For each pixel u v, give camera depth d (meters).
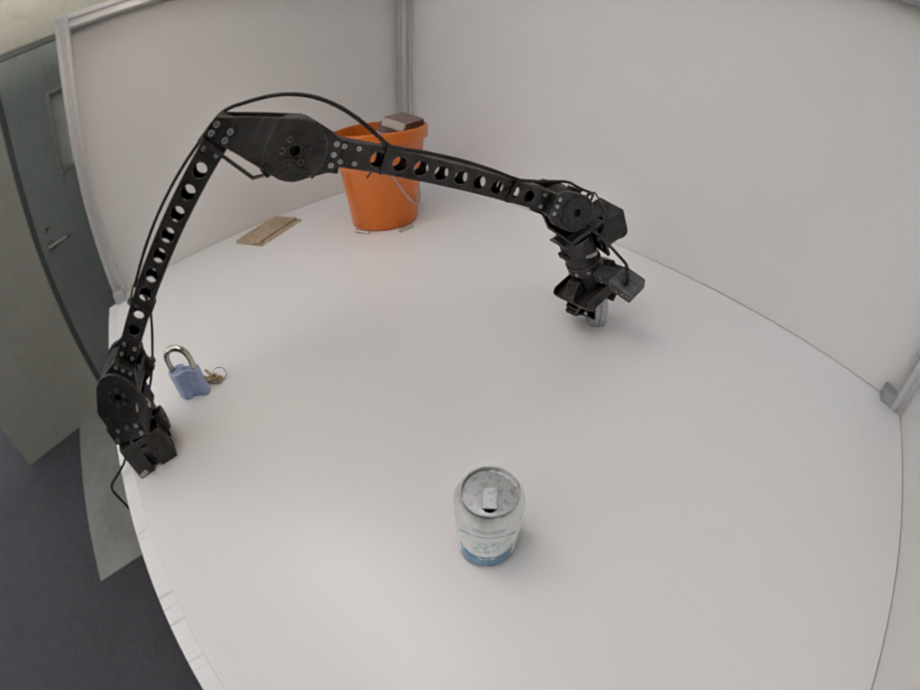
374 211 1.014
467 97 1.127
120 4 0.386
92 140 0.571
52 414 1.249
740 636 0.311
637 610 0.363
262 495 0.461
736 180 0.719
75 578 0.811
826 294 0.661
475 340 0.714
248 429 0.542
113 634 0.715
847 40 0.338
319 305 0.791
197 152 0.306
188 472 0.468
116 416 0.383
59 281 1.117
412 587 0.390
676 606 0.360
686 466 0.513
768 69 0.519
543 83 0.930
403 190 0.937
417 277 0.874
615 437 0.556
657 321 0.774
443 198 1.263
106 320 1.439
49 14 0.432
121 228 0.781
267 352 0.677
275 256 0.967
